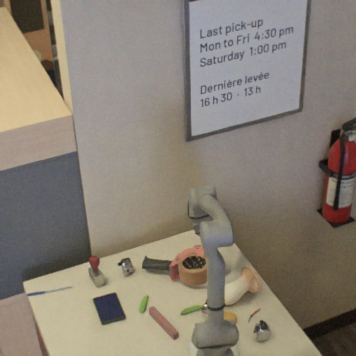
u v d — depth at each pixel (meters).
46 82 2.155
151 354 1.926
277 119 2.323
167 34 1.973
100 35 1.887
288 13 2.091
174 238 2.328
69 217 2.185
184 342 1.958
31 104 2.043
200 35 2.004
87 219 2.214
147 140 2.145
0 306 2.263
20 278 2.235
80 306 2.083
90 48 1.895
